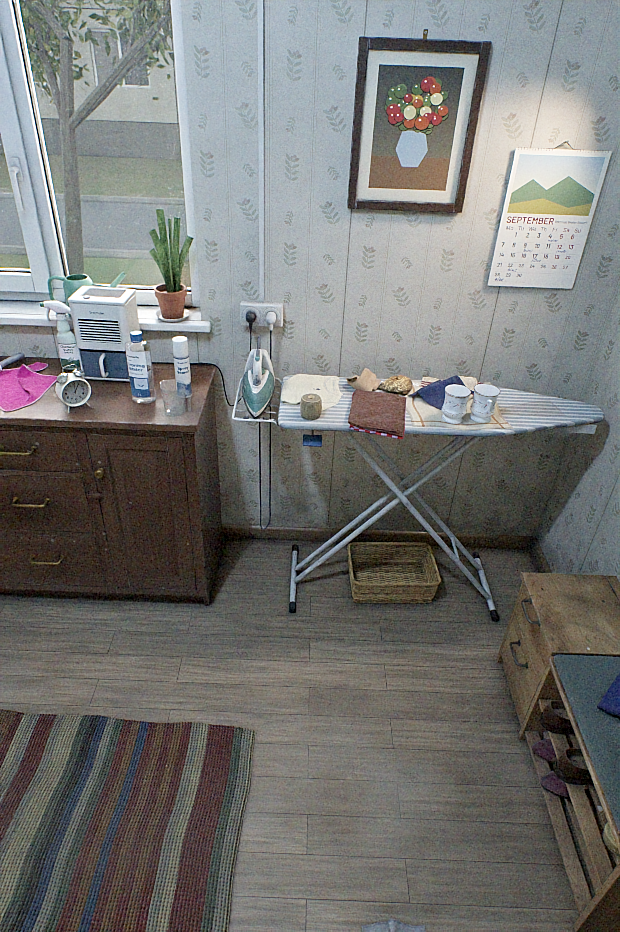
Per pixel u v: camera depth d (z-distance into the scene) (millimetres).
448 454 2502
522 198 1930
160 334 2232
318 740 1978
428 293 2121
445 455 2505
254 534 2757
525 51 1720
